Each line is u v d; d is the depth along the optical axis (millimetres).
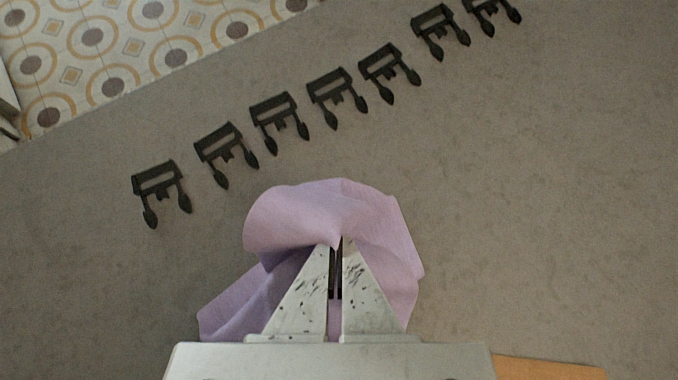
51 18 1388
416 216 308
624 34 350
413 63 344
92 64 1334
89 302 294
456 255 299
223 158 317
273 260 276
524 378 273
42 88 1312
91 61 1337
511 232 304
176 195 315
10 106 1244
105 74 1323
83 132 331
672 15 355
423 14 350
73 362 282
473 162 319
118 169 322
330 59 346
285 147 325
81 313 292
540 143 323
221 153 318
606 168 316
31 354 284
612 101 332
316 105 334
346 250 191
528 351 281
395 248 297
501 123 328
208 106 336
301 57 347
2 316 292
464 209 309
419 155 321
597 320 285
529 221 306
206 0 1397
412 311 289
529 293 291
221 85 341
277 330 152
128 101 338
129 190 317
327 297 169
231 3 1391
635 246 299
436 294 292
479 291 292
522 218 306
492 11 351
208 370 117
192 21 1374
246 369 117
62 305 293
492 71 341
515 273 295
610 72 339
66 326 289
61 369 281
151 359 282
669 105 330
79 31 1371
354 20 357
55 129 332
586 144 322
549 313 287
